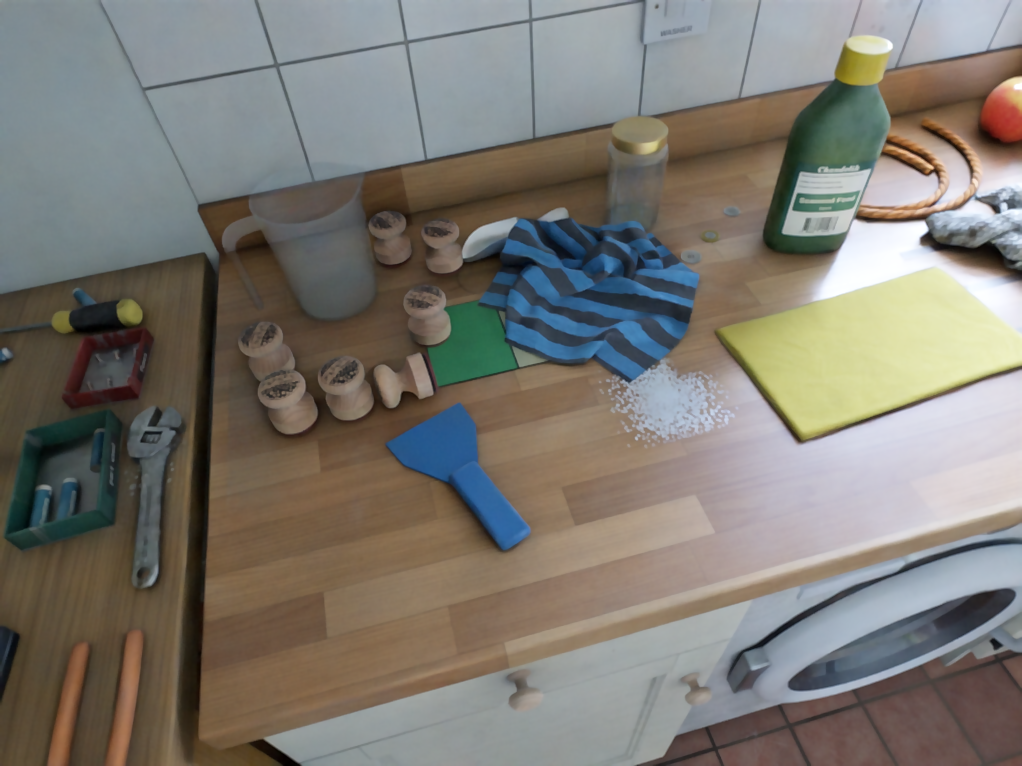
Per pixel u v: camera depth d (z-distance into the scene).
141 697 0.519
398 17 0.735
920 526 0.566
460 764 0.887
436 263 0.808
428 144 0.856
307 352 0.756
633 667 0.715
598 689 0.745
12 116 0.720
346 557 0.586
